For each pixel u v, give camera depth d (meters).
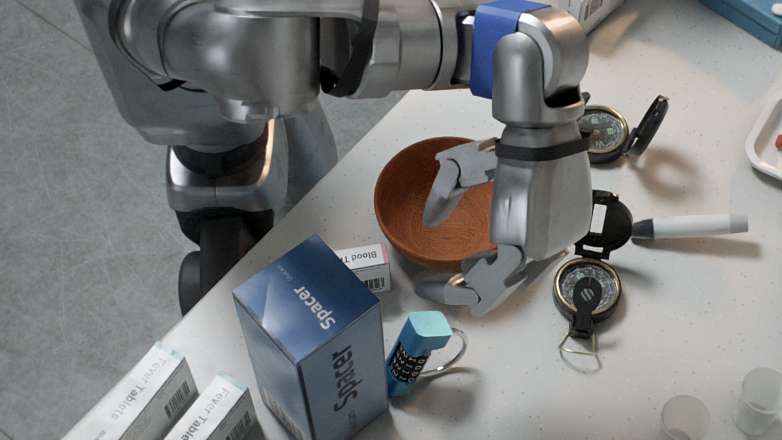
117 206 2.114
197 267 1.251
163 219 2.103
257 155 1.241
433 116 1.108
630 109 1.119
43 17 2.325
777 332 1.006
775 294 1.025
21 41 2.293
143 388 0.900
